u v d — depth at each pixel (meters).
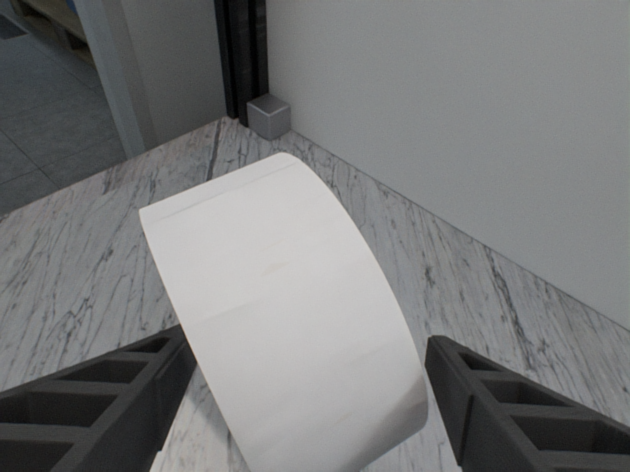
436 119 0.386
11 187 1.468
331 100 0.466
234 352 0.097
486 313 0.367
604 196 0.320
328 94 0.465
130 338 0.335
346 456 0.112
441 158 0.404
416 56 0.369
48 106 1.815
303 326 0.101
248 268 0.104
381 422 0.112
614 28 0.266
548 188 0.347
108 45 1.115
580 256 0.358
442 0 0.329
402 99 0.401
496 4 0.305
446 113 0.376
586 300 0.375
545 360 0.340
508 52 0.315
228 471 0.275
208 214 0.115
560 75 0.300
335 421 0.105
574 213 0.343
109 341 0.332
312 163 0.497
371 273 0.107
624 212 0.316
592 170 0.317
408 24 0.359
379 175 0.473
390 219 0.440
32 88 1.904
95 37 1.144
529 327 0.360
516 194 0.369
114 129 1.727
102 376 0.095
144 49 1.156
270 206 0.114
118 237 0.405
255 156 0.500
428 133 0.400
